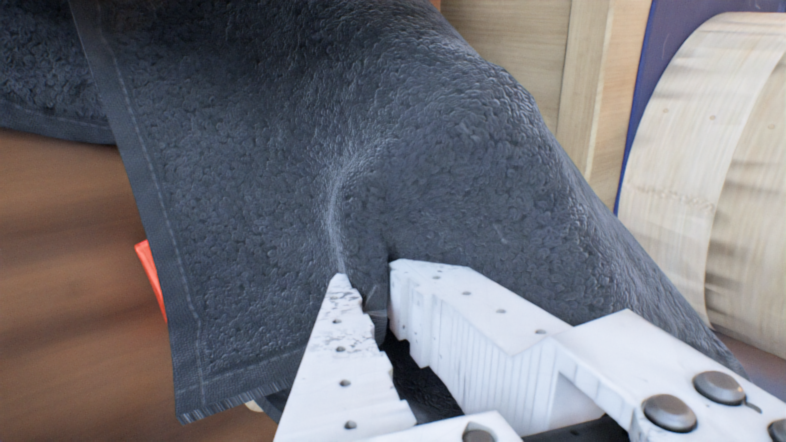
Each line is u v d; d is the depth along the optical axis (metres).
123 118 0.153
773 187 0.264
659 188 0.305
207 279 0.148
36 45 0.154
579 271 0.123
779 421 0.065
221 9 0.160
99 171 0.178
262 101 0.156
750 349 0.439
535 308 0.109
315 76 0.145
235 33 0.159
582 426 0.076
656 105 0.310
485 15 0.346
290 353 0.132
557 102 0.319
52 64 0.157
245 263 0.149
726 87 0.289
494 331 0.101
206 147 0.156
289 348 0.134
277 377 0.128
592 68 0.282
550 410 0.084
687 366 0.076
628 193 0.319
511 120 0.122
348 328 0.105
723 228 0.283
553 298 0.126
